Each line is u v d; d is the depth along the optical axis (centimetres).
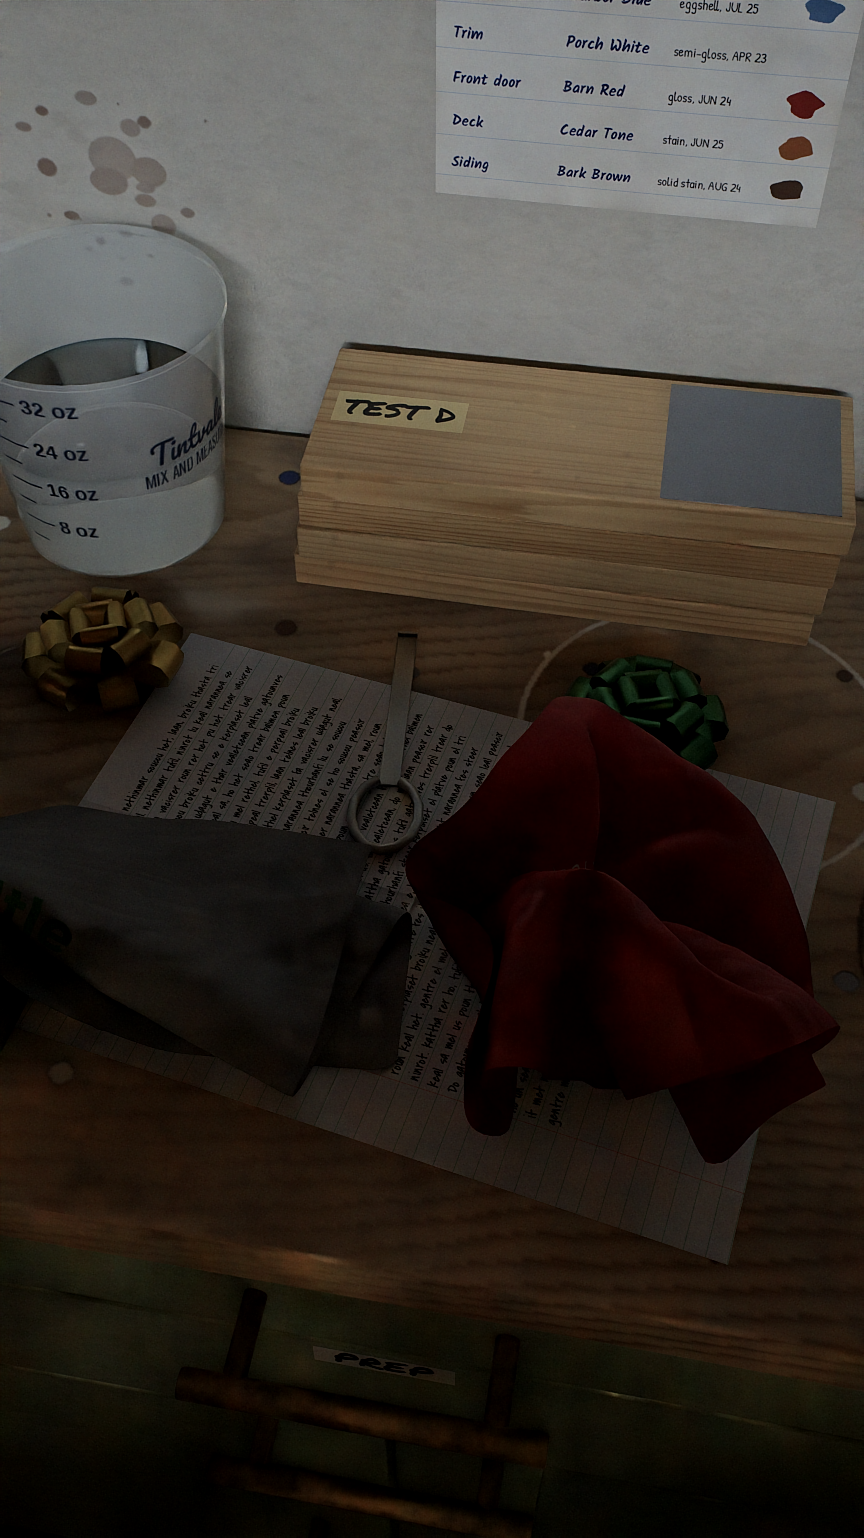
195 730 65.4
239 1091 54.3
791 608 67.6
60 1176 52.2
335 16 63.5
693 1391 59.0
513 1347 57.6
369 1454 73.0
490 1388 56.8
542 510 65.6
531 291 71.5
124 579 71.7
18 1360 71.4
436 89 65.0
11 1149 52.9
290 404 79.0
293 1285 52.6
